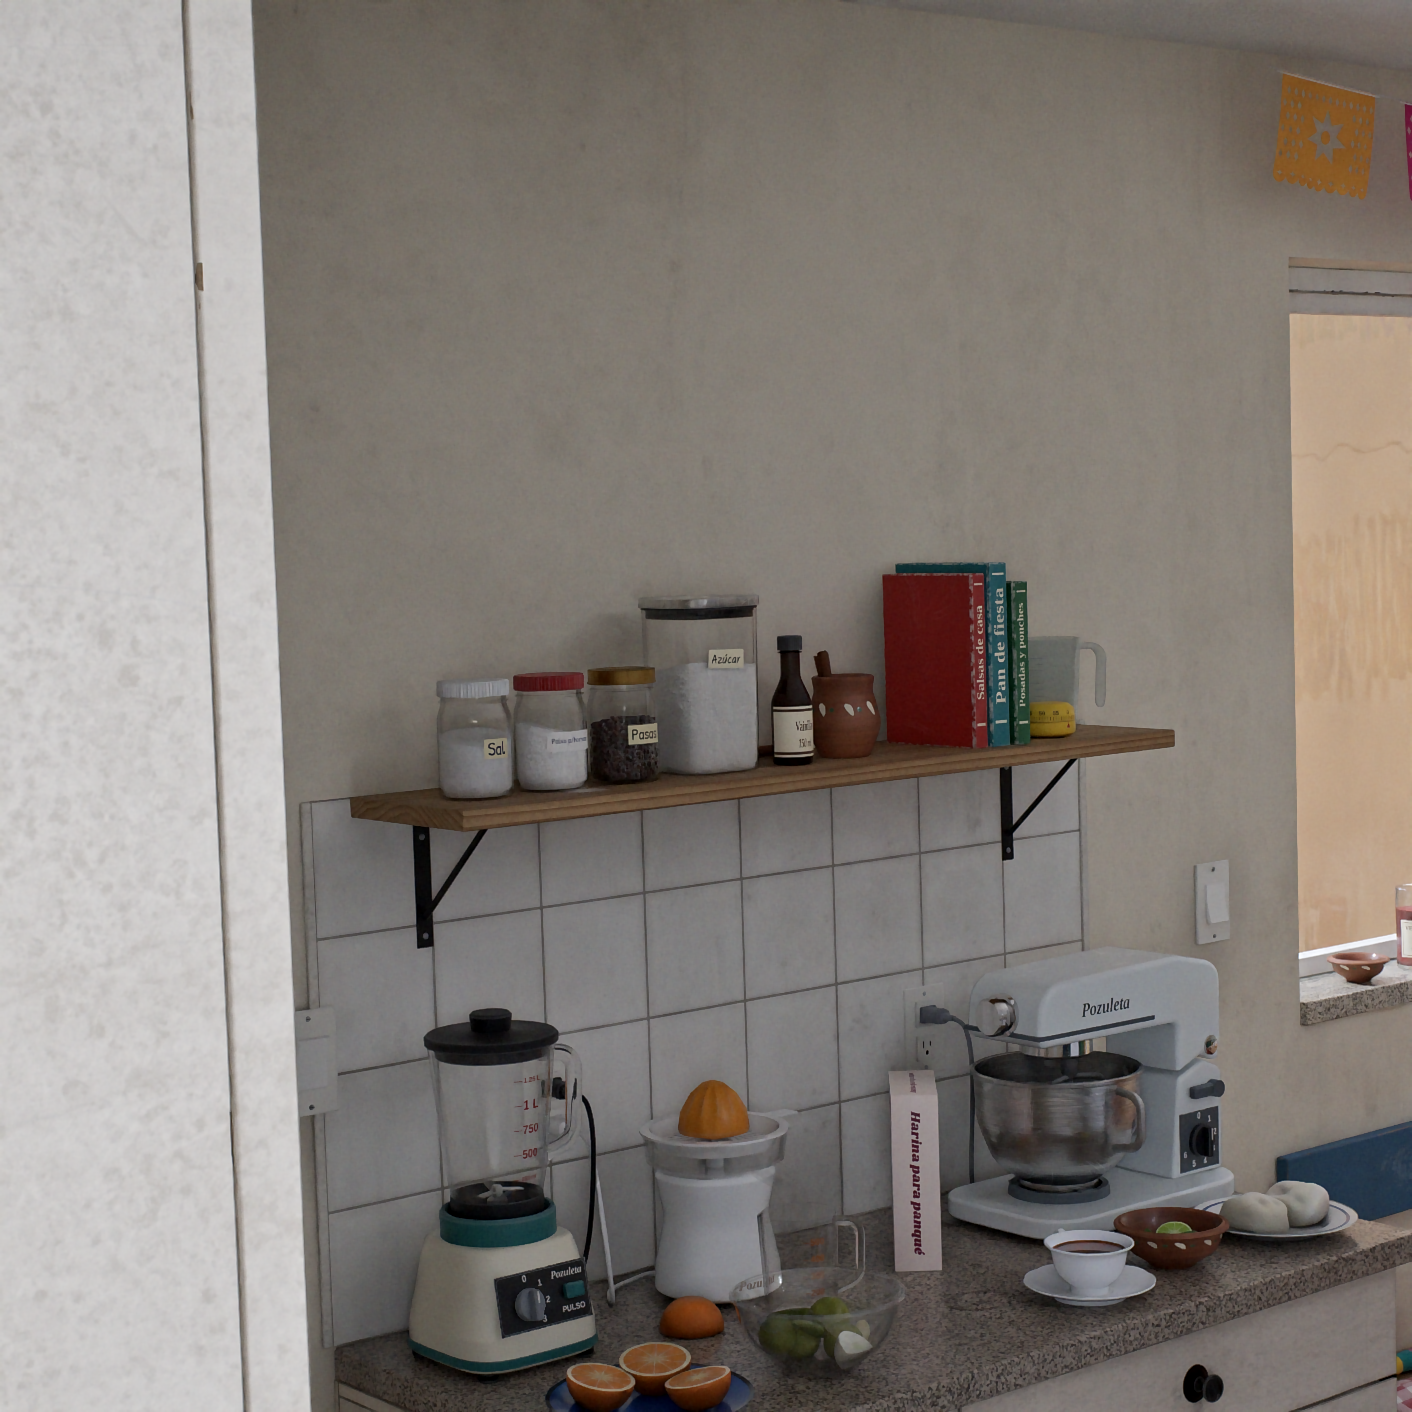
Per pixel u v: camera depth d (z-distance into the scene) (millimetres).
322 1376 2999
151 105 578
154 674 583
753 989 3367
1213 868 3900
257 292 597
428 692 3054
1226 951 3936
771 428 3357
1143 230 3768
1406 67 4088
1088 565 3723
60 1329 575
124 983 581
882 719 3492
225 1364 600
